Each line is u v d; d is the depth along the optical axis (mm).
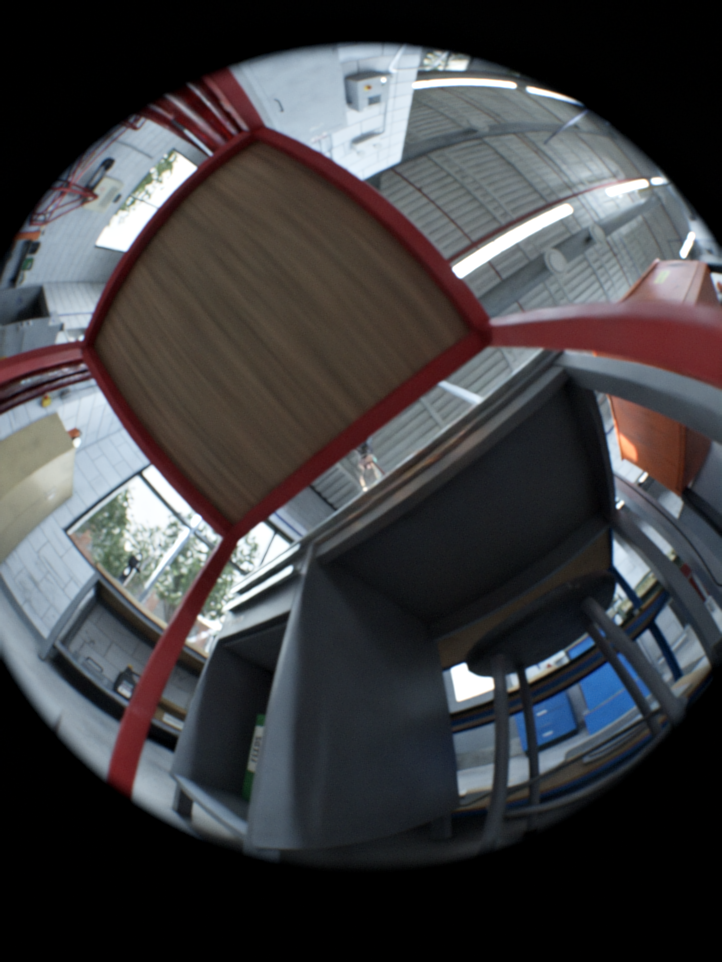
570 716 898
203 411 358
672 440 304
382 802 144
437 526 597
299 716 256
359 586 648
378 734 304
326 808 105
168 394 346
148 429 370
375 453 5016
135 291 265
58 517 1042
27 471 577
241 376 338
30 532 673
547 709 1085
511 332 211
